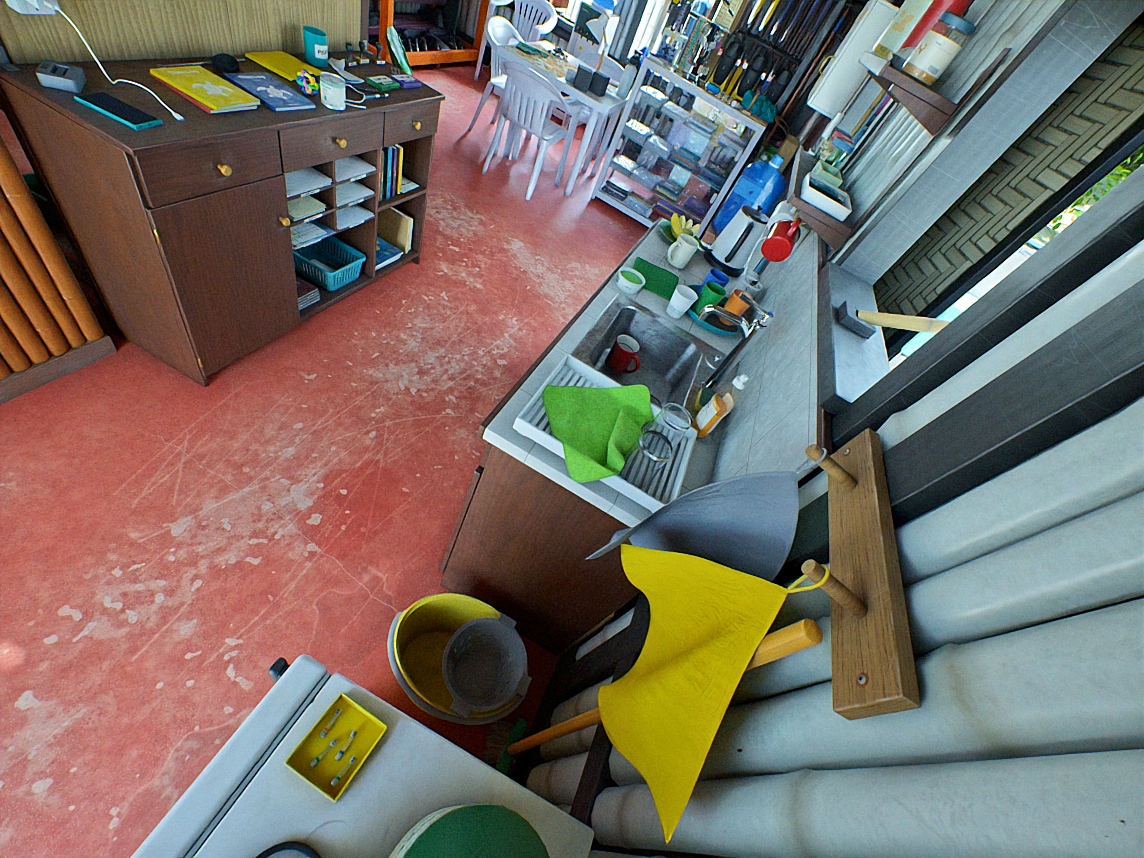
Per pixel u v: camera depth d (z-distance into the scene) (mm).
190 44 1395
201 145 1206
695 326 1472
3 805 956
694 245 1677
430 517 1675
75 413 1467
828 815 375
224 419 1627
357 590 1441
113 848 972
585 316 1284
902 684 352
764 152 3774
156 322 1518
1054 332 441
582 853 577
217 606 1290
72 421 1450
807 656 504
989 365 489
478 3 4955
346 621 1378
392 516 1627
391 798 546
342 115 1539
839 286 1002
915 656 416
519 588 1322
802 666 509
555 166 4155
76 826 972
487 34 3429
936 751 350
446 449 1879
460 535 1259
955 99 1028
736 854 470
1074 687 282
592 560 1080
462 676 1258
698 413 1135
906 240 1014
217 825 491
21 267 1290
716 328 1464
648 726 548
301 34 1679
